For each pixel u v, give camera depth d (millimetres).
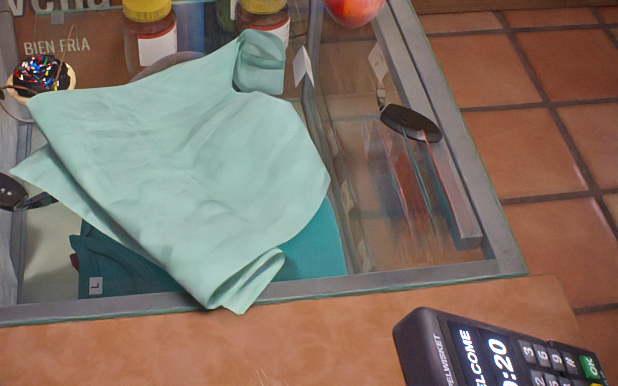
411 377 458
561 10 2511
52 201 759
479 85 2265
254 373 643
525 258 1861
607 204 1973
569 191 2005
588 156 2083
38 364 646
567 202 1976
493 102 2220
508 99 2229
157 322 674
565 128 2158
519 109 2203
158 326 672
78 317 678
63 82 850
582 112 2197
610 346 1698
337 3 899
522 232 1913
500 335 494
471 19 2471
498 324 672
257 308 684
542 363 498
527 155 2083
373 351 656
